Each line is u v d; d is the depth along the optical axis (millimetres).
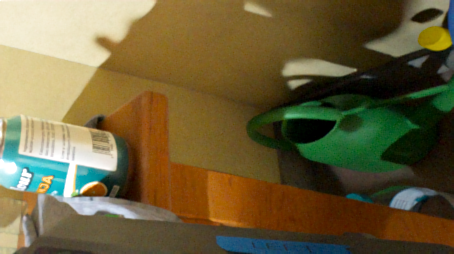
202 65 862
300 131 912
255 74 872
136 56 859
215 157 925
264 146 978
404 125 722
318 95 904
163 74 922
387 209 432
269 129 1002
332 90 874
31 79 865
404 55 741
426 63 735
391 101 668
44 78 875
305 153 832
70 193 315
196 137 931
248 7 663
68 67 903
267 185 397
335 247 82
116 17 733
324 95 901
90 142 314
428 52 703
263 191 393
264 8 661
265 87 924
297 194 404
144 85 944
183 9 688
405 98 652
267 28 711
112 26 762
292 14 667
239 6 664
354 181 876
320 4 636
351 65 793
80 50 863
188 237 93
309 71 834
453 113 727
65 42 838
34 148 298
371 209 425
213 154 927
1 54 867
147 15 717
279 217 387
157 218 260
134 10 707
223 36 751
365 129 725
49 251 98
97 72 920
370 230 414
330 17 663
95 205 321
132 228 102
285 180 943
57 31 802
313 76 851
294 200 400
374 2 618
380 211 428
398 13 635
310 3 637
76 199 313
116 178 312
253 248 84
